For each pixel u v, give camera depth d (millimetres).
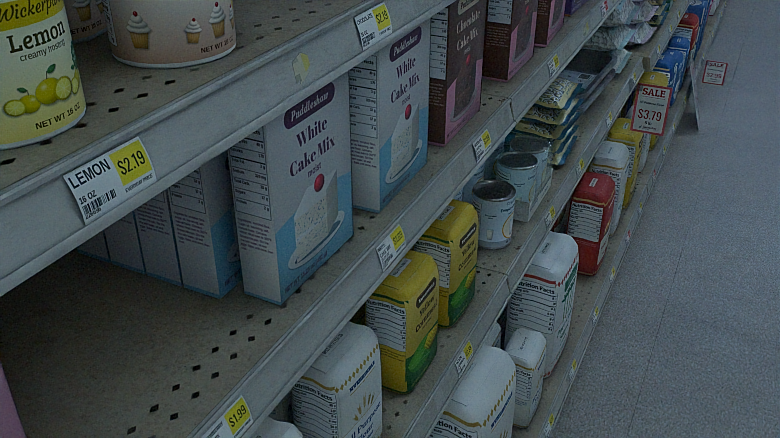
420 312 991
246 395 618
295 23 602
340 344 867
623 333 2001
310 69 585
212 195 661
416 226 872
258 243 673
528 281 1537
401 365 1007
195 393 654
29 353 644
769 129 3101
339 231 771
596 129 1781
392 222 825
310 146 678
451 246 1080
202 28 510
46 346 652
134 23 499
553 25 1347
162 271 728
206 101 488
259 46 553
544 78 1266
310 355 692
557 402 1602
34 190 382
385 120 799
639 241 2384
